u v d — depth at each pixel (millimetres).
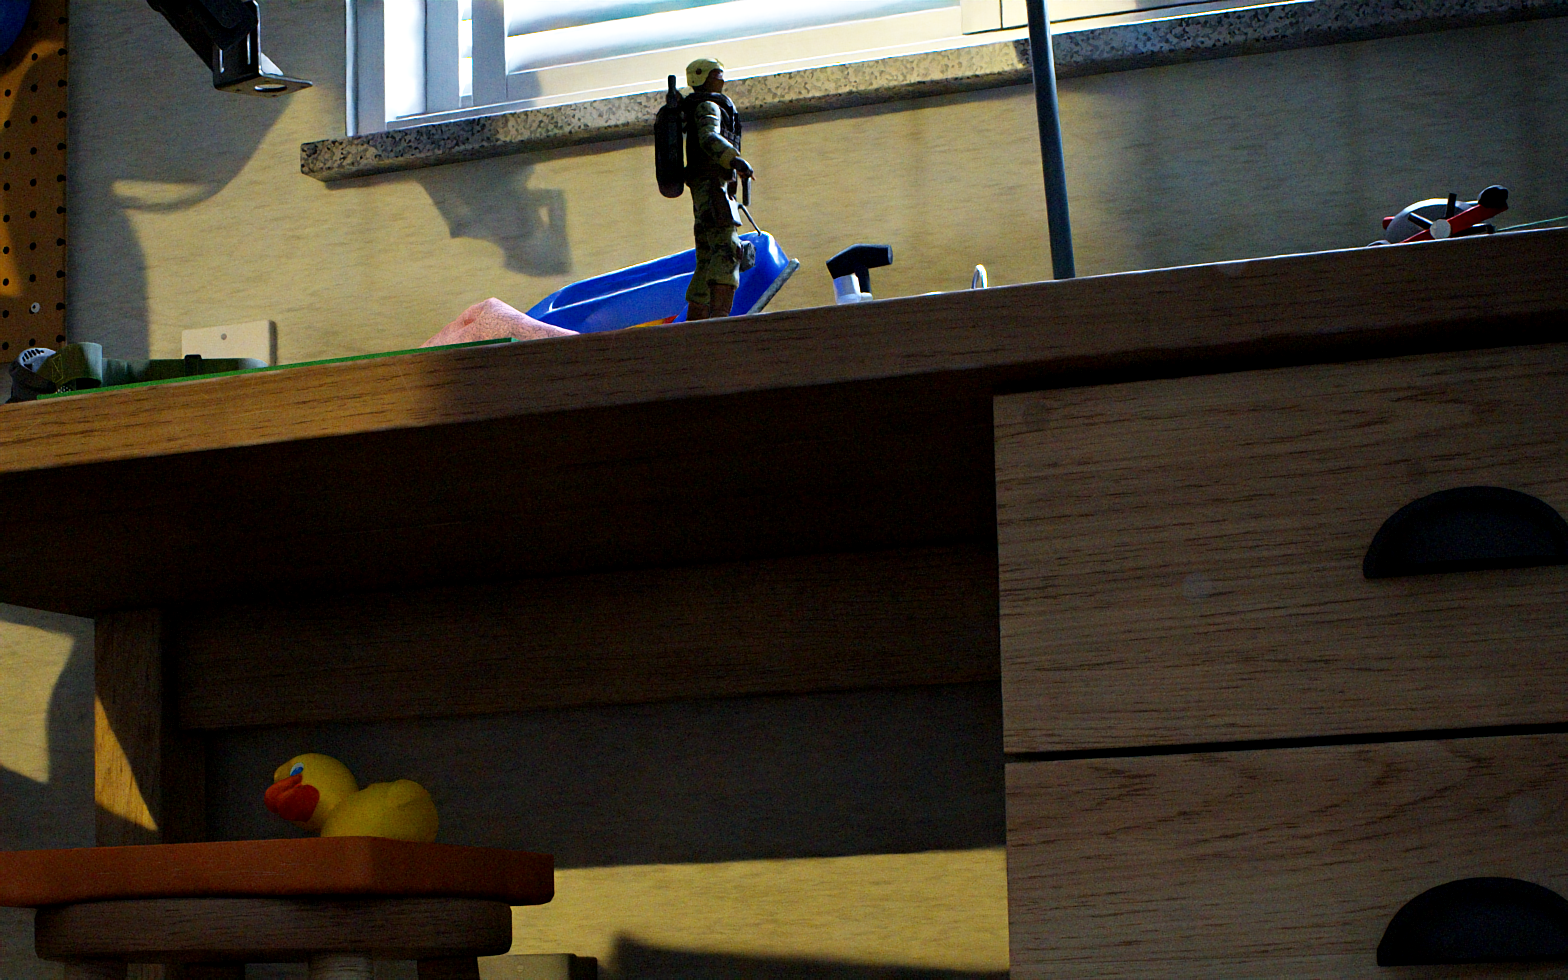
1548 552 1563
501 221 2494
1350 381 1625
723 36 2487
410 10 2604
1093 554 1675
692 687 2334
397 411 1806
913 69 2324
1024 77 2306
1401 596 1607
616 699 2359
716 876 2386
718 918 2383
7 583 2368
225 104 2606
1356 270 1587
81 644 2630
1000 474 1699
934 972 2312
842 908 2344
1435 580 1601
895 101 2366
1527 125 2172
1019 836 1683
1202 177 2266
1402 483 1611
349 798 1886
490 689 2401
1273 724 1631
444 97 2613
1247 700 1637
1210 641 1647
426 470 1938
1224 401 1651
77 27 2672
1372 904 1604
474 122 2471
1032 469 1692
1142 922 1652
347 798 1888
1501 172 2178
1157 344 1627
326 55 2570
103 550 2221
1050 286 1652
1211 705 1645
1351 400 1624
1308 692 1624
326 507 2064
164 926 1862
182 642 2515
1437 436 1605
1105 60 2267
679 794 2402
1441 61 2199
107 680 2517
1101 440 1677
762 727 2378
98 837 2511
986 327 1665
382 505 2061
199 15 2273
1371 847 1606
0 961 2643
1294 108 2241
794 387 1711
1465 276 1564
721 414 1781
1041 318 1653
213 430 1855
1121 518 1670
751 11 2490
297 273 2567
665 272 2028
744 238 1969
